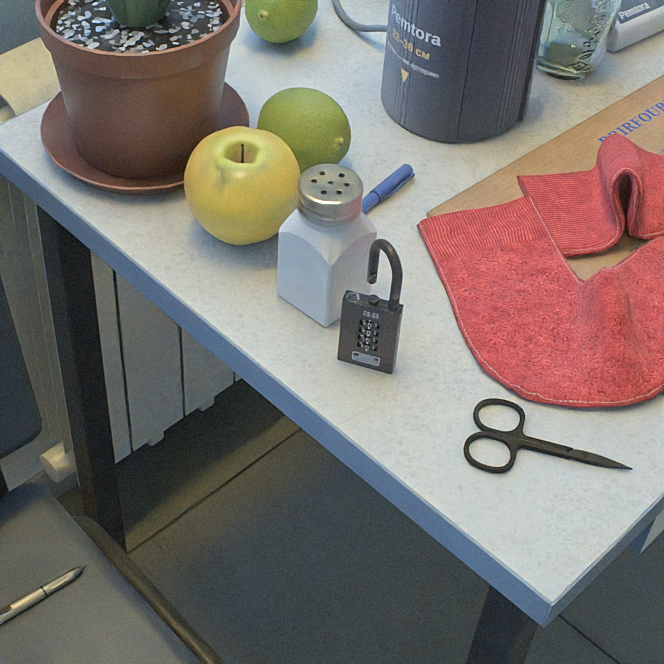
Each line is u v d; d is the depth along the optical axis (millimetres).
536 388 764
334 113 865
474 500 715
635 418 763
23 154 906
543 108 977
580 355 778
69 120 932
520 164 919
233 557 1540
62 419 1347
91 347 1084
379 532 1577
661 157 922
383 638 1472
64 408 1338
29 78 1051
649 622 1500
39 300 1209
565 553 692
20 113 1035
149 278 828
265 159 799
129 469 1624
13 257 1223
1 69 1051
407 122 941
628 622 1499
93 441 1169
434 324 809
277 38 992
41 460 1415
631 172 821
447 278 830
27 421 954
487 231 854
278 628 1475
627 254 858
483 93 905
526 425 755
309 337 795
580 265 848
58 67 835
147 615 955
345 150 880
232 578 1519
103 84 814
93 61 795
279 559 1542
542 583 678
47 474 1539
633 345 770
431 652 1462
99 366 1109
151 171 882
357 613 1494
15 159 902
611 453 743
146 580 1027
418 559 1552
